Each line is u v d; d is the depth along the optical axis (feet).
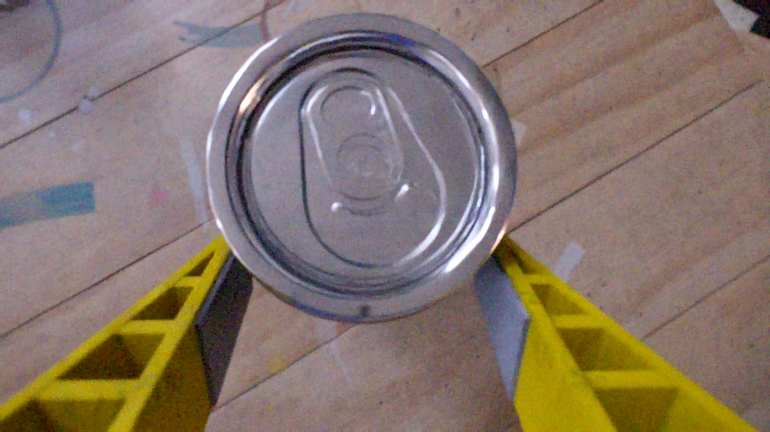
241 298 0.351
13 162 0.825
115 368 0.253
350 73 0.313
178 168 0.842
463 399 0.838
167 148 0.844
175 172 0.841
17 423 0.202
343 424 0.821
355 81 0.307
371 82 0.308
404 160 0.310
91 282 0.816
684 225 0.892
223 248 0.336
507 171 0.297
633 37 0.919
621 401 0.223
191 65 0.860
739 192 0.905
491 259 0.342
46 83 0.841
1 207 0.818
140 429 0.200
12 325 0.802
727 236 0.895
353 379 0.829
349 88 0.309
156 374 0.221
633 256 0.880
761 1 3.645
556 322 0.264
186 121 0.851
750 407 0.869
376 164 0.306
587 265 0.873
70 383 0.216
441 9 0.900
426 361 0.840
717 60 0.926
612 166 0.893
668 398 0.224
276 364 0.822
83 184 0.829
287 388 0.821
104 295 0.815
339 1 0.888
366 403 0.827
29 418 0.207
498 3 0.908
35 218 0.819
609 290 0.872
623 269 0.877
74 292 0.813
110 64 0.851
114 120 0.843
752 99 0.923
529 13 0.910
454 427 0.832
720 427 0.203
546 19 0.911
